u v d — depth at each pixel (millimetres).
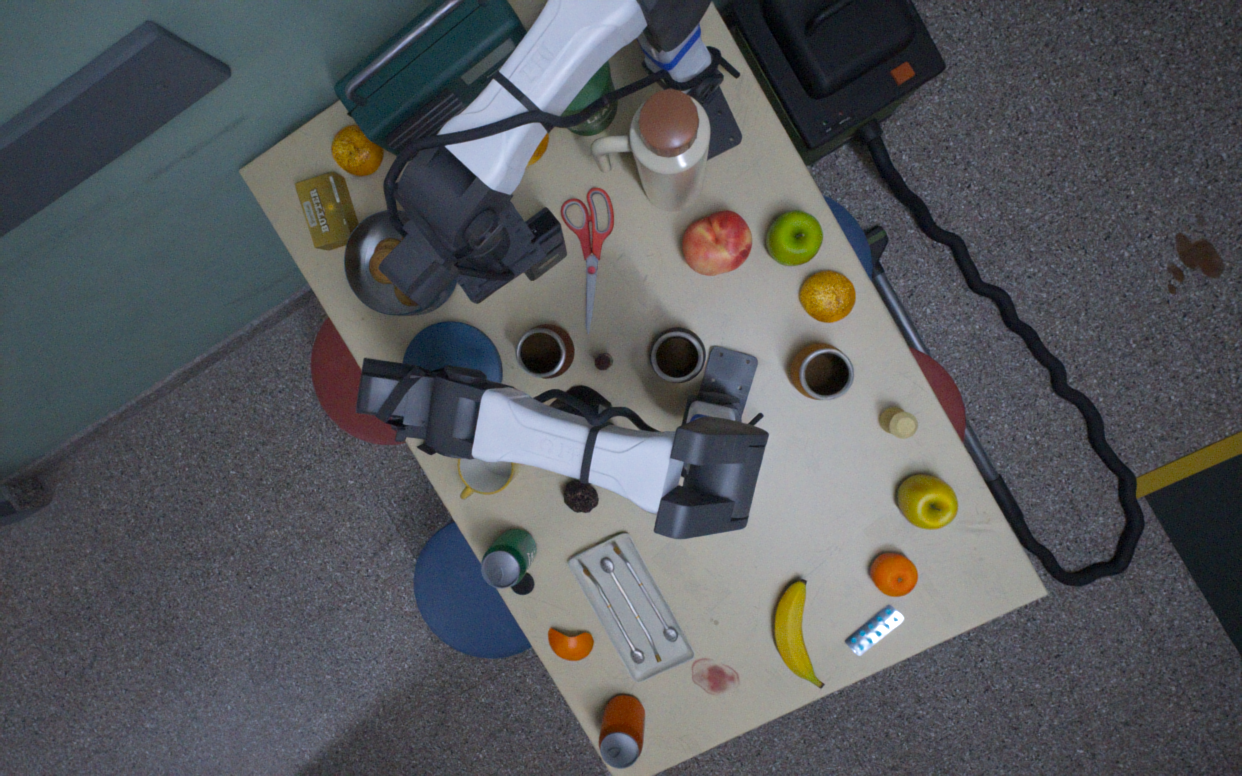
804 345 940
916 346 1596
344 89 832
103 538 1949
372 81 827
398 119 835
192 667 1971
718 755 1821
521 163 551
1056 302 1581
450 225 540
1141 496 1609
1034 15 1512
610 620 1019
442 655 1876
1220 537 1603
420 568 1355
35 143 768
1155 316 1561
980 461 1614
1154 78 1502
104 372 1527
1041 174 1550
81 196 921
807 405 950
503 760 1896
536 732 1874
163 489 1908
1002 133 1548
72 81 729
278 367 1823
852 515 962
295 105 979
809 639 992
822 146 1367
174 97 809
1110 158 1531
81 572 1971
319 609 1901
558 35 491
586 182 945
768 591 990
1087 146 1533
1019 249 1575
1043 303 1584
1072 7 1502
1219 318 1548
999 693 1713
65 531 1960
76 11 667
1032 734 1717
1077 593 1660
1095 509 1630
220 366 1842
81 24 683
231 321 1649
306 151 985
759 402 957
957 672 1718
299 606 1907
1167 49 1493
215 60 803
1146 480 1604
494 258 694
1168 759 1687
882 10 1205
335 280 1005
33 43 677
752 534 982
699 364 876
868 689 1751
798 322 937
